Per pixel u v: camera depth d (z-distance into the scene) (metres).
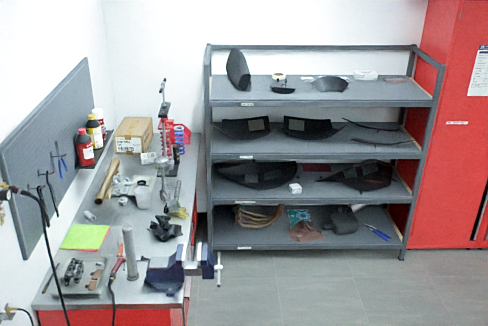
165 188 2.852
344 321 3.229
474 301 3.409
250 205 4.218
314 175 3.812
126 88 3.686
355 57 3.613
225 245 3.701
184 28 3.482
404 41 3.565
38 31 2.243
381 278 3.614
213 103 3.143
